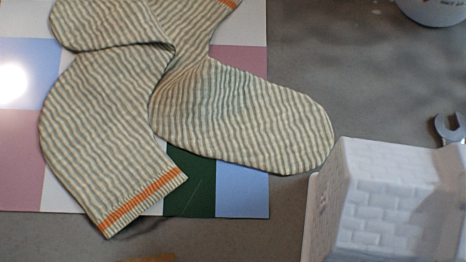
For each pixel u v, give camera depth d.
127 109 0.500
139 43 0.516
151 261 0.458
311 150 0.500
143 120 0.497
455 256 0.357
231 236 0.471
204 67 0.483
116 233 0.467
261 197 0.484
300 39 0.548
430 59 0.547
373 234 0.370
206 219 0.476
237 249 0.467
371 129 0.516
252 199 0.483
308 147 0.501
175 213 0.474
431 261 0.372
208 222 0.475
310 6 0.563
